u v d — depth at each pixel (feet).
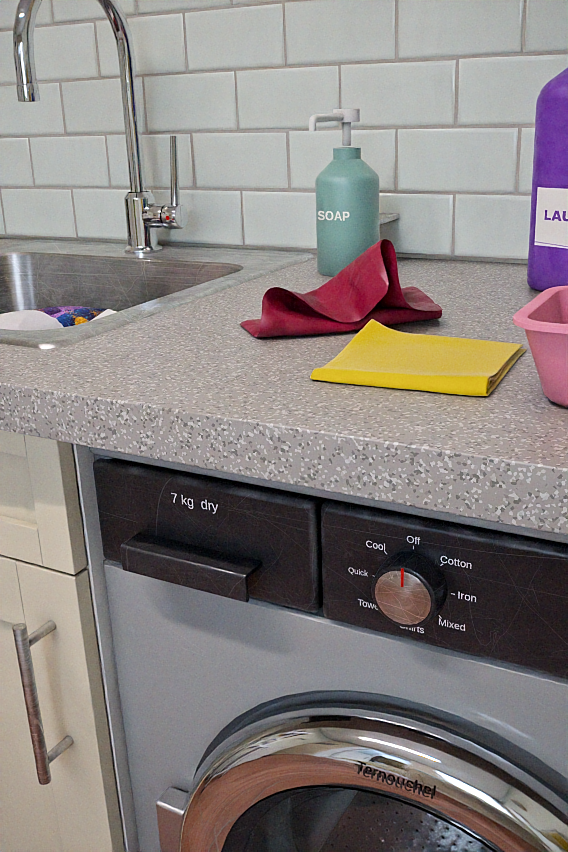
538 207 2.932
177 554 2.349
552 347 1.826
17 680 2.883
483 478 1.687
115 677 2.773
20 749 3.004
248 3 3.729
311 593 2.258
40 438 2.426
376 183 3.323
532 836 2.006
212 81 3.918
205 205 4.139
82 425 2.149
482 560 1.991
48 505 2.498
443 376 2.044
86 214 4.489
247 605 2.391
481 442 1.739
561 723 2.042
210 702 2.583
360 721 2.219
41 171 4.540
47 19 4.228
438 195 3.603
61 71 4.286
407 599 2.038
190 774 2.731
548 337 1.818
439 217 3.628
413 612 2.042
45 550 2.566
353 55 3.583
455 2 3.331
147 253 4.056
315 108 3.731
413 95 3.520
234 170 4.009
